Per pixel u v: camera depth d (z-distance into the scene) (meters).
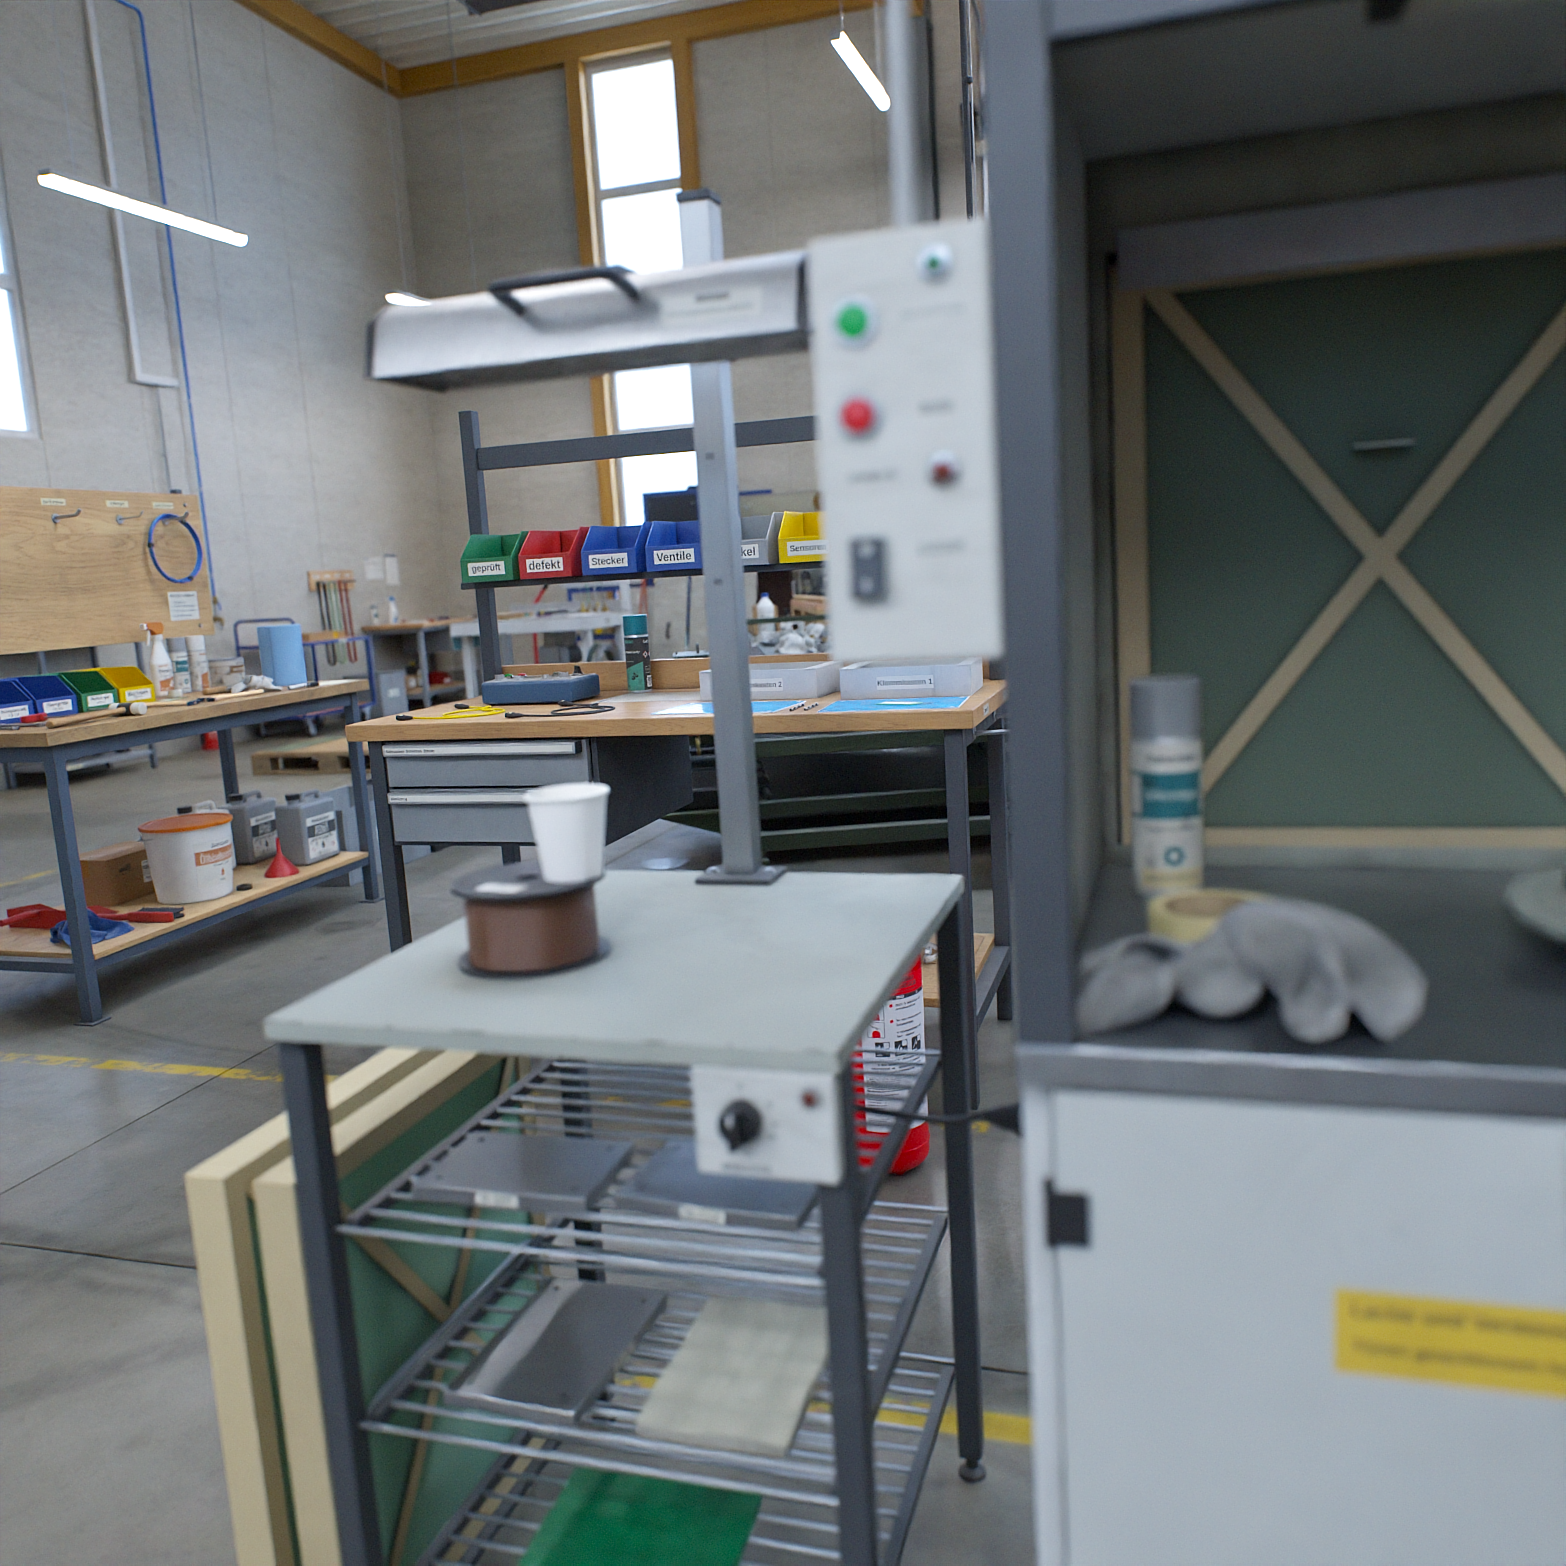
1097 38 0.786
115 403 9.989
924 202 11.905
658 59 12.710
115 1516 1.743
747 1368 1.337
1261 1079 0.846
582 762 2.974
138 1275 2.367
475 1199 1.308
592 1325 1.432
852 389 0.871
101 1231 2.542
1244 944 0.875
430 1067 1.627
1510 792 1.262
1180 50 1.003
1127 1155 0.883
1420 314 1.218
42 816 7.743
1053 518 0.825
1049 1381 0.950
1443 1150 0.821
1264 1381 0.880
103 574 4.645
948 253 0.835
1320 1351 0.865
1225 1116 0.859
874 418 0.869
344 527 12.647
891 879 1.624
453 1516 1.475
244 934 4.730
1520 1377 0.830
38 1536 1.714
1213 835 1.345
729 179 12.695
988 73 0.793
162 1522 1.726
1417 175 1.193
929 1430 1.571
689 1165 1.333
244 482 11.330
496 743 3.005
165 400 10.473
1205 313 1.272
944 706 2.735
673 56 12.521
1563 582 1.220
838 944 1.361
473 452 3.587
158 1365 2.083
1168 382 1.292
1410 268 1.214
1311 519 1.274
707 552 1.609
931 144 12.056
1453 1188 0.823
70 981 4.267
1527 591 1.230
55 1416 1.967
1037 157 0.793
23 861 6.376
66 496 4.497
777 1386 1.305
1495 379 1.209
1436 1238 0.831
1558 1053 0.822
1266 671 1.310
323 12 12.065
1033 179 0.795
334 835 5.009
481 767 3.054
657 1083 1.601
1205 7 0.755
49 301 9.425
